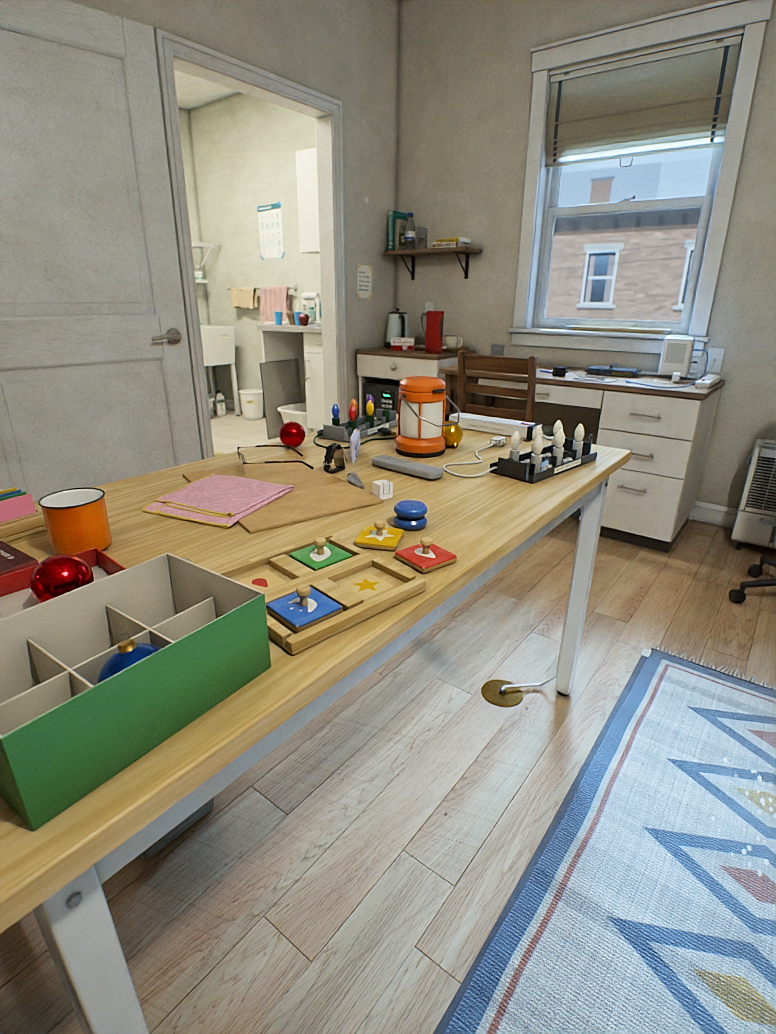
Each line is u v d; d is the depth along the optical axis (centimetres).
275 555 73.3
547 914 100.5
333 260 313.3
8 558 70.0
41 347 195.8
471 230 318.6
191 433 244.8
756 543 248.5
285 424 130.0
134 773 40.8
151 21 206.3
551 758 136.8
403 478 110.5
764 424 257.9
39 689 41.8
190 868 109.0
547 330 305.1
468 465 119.7
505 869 109.4
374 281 344.2
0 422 194.4
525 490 104.0
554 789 127.9
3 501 81.1
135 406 224.9
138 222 206.9
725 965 91.9
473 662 173.7
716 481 278.0
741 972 90.8
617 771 132.2
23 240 183.3
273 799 124.8
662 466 235.7
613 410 241.6
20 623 46.7
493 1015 85.6
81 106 183.4
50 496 76.6
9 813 37.3
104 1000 44.4
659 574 231.1
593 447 135.8
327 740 142.2
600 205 280.7
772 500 238.4
